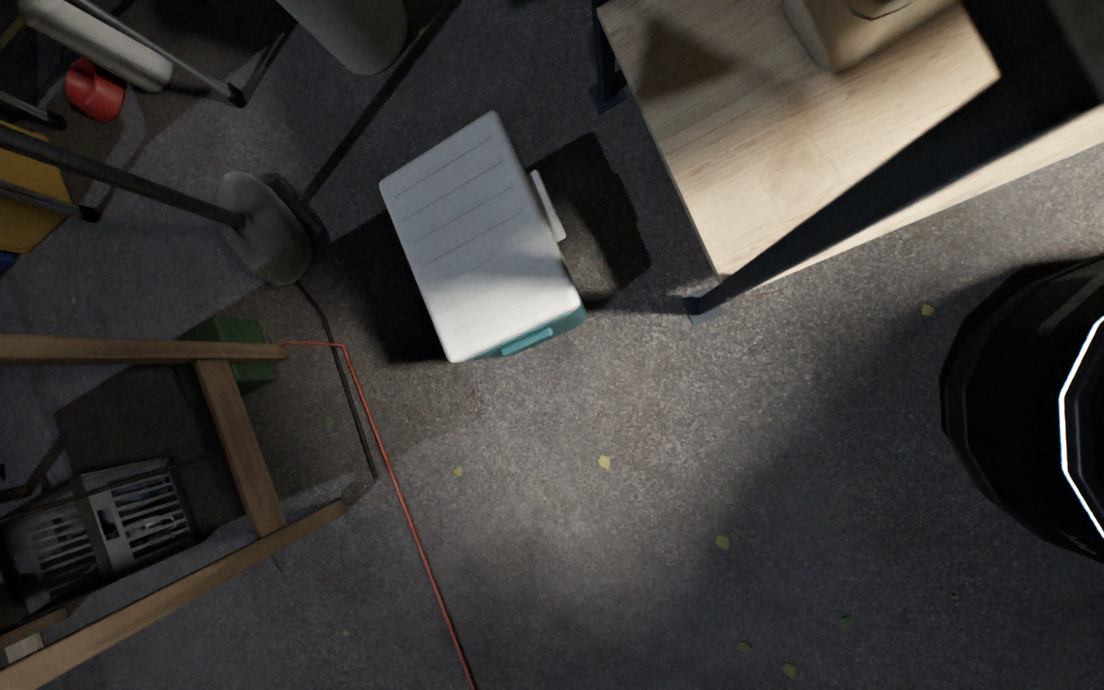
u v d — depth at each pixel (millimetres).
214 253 1161
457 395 976
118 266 1267
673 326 839
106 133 1258
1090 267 583
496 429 952
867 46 507
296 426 1107
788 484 794
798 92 558
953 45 511
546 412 918
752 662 824
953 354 717
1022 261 687
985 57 504
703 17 586
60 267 1340
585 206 877
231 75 1119
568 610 923
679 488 849
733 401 814
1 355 591
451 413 982
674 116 601
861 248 747
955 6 509
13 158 1211
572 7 868
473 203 610
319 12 807
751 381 804
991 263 698
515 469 944
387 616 1054
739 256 586
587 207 876
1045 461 527
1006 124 164
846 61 528
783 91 563
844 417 765
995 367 603
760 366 799
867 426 755
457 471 980
